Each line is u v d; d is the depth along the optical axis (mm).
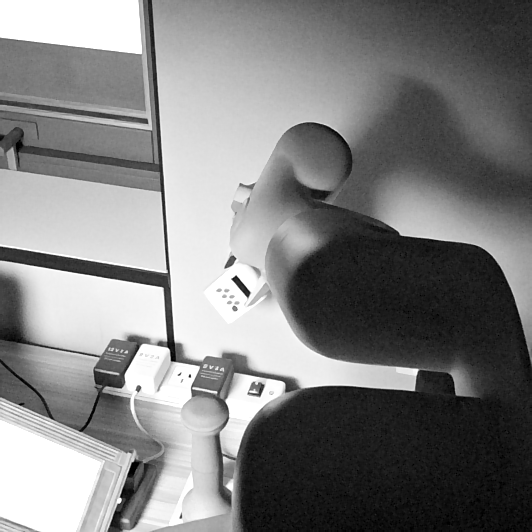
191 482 1140
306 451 475
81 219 1368
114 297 1317
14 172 1475
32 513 1043
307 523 474
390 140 1079
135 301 1312
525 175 1063
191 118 1126
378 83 1044
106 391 1297
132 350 1284
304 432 479
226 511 946
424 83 1031
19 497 1040
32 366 1350
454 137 1058
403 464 480
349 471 474
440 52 1007
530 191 1072
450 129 1053
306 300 556
